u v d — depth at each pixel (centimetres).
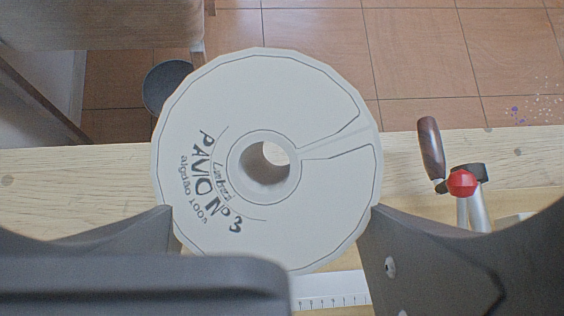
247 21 163.7
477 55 168.7
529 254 5.6
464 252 7.3
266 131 12.8
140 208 47.9
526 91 165.2
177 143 13.1
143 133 144.4
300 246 13.1
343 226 12.9
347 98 12.5
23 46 79.3
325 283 32.5
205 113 12.9
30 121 110.1
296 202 13.0
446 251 7.8
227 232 13.3
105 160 49.4
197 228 13.4
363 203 12.8
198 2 73.1
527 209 50.4
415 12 173.0
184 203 13.3
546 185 53.7
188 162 13.2
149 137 144.1
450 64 166.0
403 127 154.6
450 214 49.3
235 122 12.9
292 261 13.2
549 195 51.3
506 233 6.1
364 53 163.8
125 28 76.0
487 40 171.7
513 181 53.4
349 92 12.5
